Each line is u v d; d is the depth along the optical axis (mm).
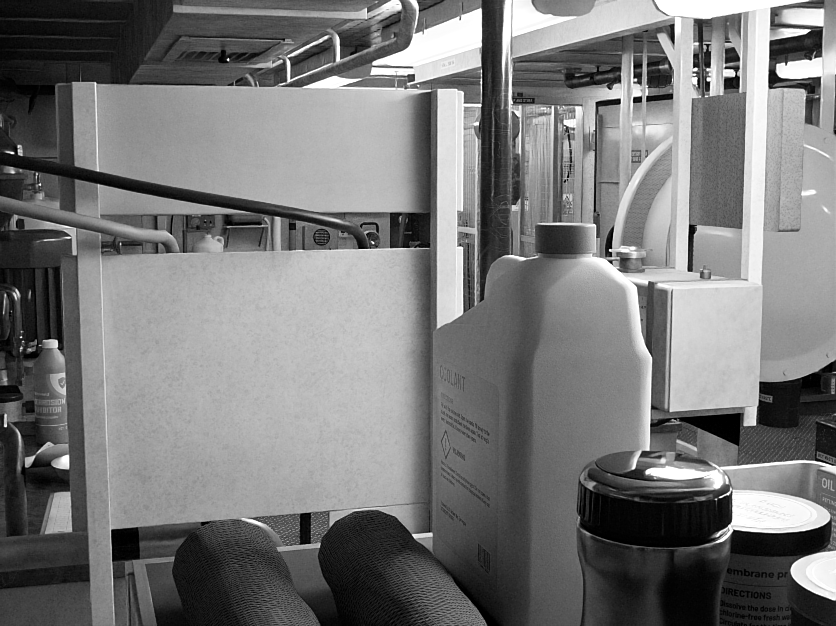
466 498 857
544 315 763
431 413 1623
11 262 3485
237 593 697
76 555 1617
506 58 1720
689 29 2397
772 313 2954
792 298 2961
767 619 660
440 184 1564
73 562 1622
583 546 579
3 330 2246
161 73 3363
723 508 561
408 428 1624
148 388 1510
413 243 6784
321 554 852
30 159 1378
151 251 6424
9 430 1844
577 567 789
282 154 1526
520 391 764
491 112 1728
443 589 702
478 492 831
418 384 1620
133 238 1422
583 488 578
